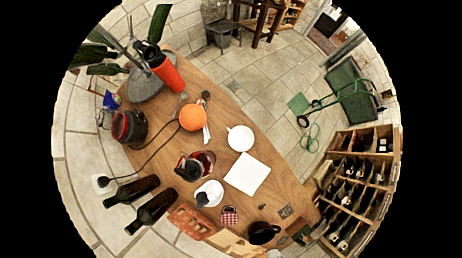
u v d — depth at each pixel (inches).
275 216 16.25
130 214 9.32
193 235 14.47
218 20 35.43
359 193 15.81
